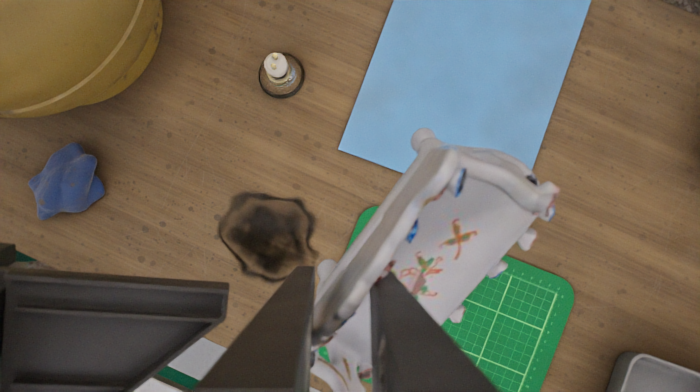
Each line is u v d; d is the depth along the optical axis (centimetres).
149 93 57.3
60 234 56.8
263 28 57.3
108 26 42.1
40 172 57.2
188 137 56.9
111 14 41.8
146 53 56.2
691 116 55.5
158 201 56.7
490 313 54.8
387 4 57.1
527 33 56.2
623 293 54.8
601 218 55.3
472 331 54.8
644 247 55.0
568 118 55.9
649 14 56.2
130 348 18.3
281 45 57.2
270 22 57.3
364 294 16.3
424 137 21.4
